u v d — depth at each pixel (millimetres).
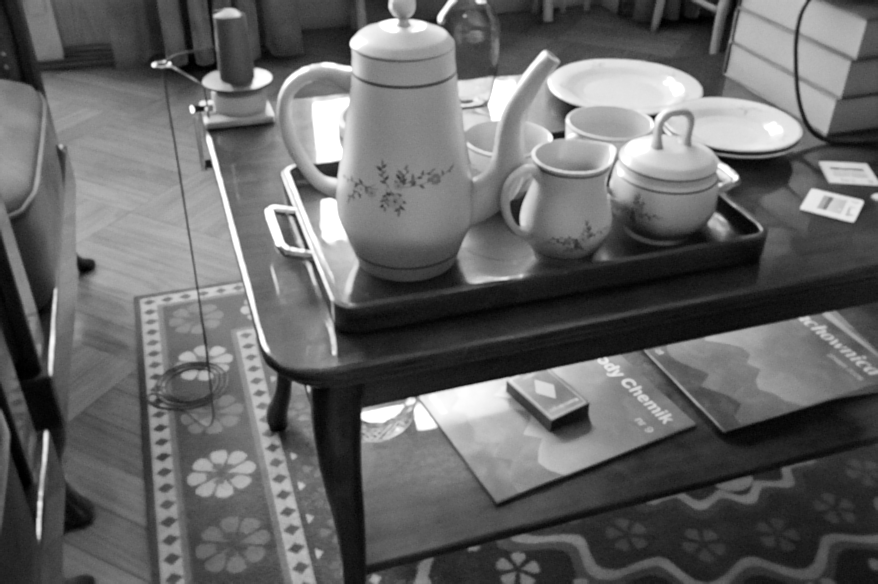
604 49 2822
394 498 983
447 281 751
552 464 1024
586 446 1050
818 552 1141
